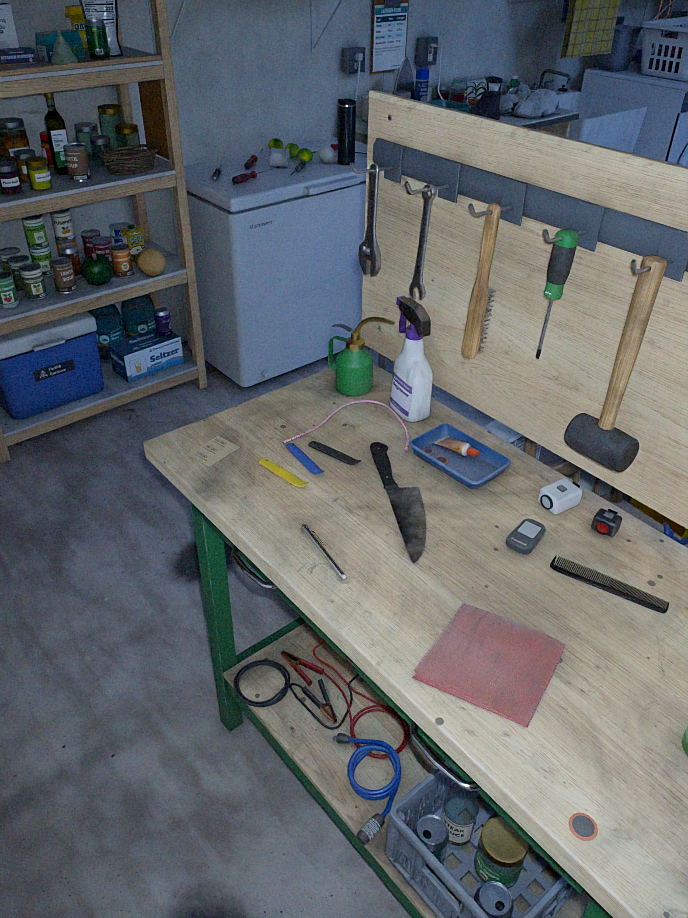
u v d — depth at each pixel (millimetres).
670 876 789
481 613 1070
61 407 2925
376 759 1599
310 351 3378
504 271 1266
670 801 855
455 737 917
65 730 1918
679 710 953
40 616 2223
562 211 1120
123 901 1592
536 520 1246
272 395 1552
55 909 1577
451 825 1387
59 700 1990
